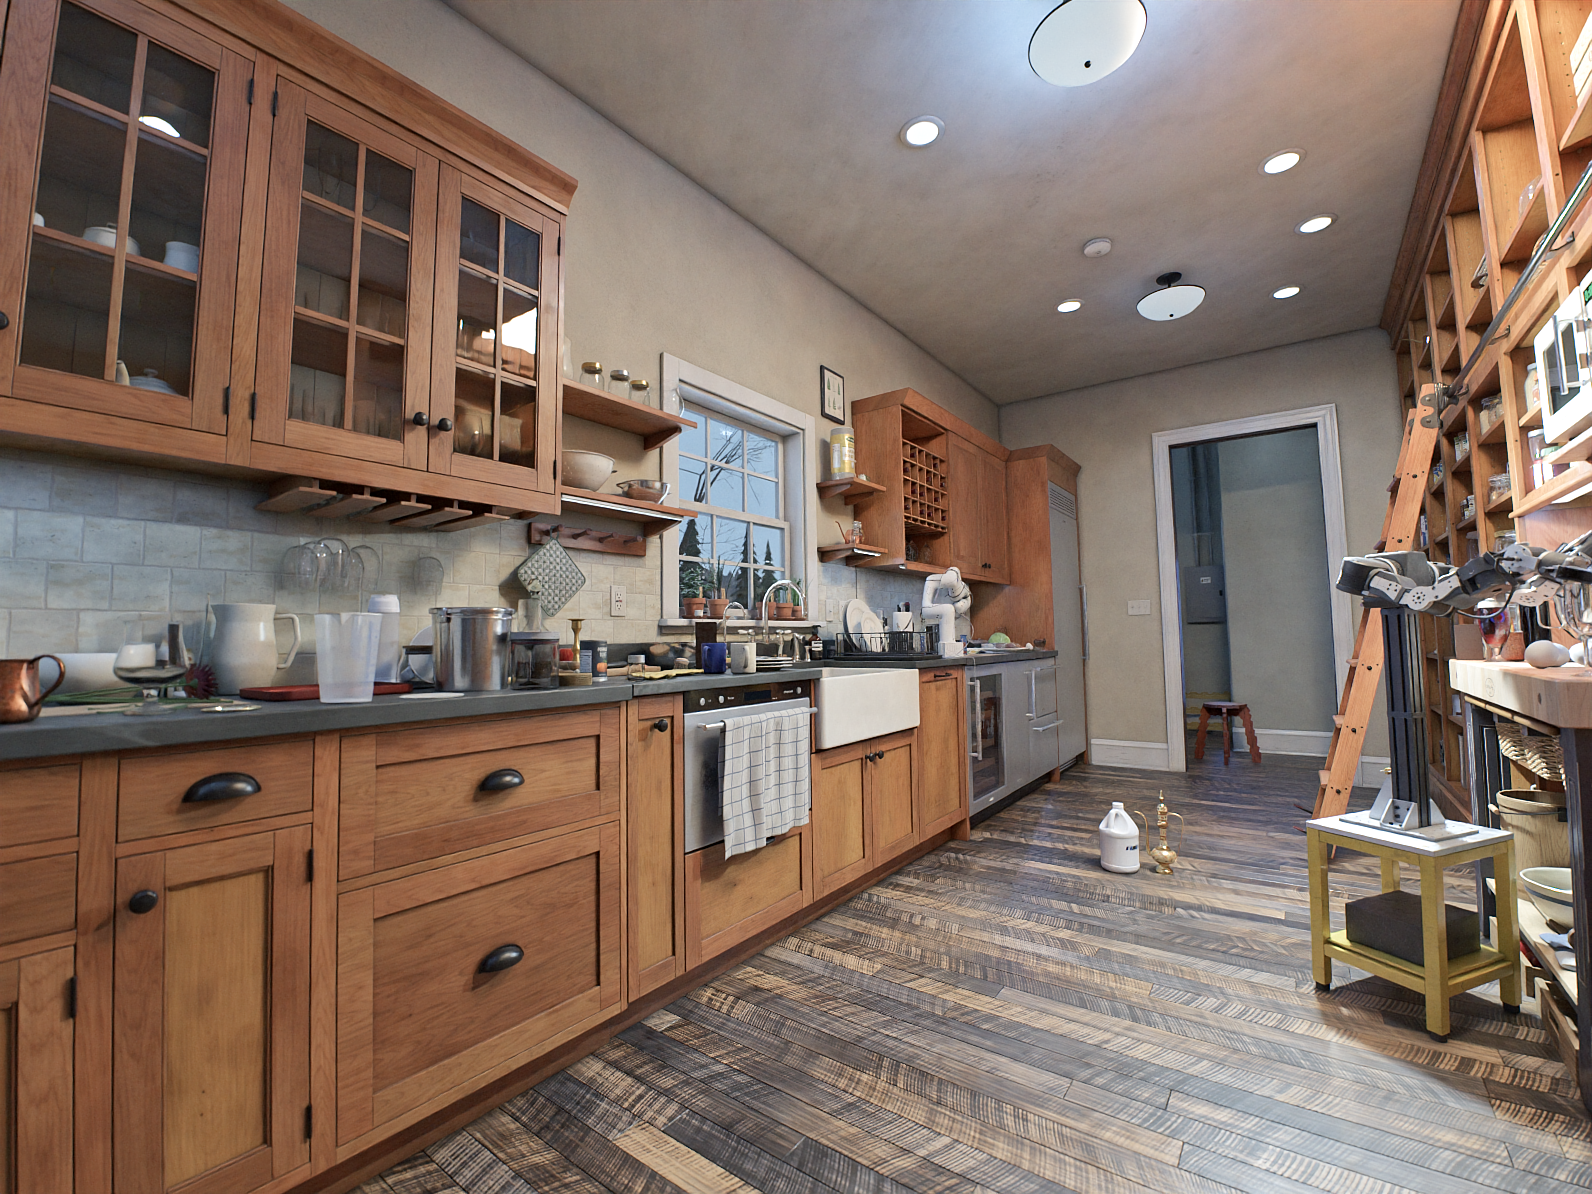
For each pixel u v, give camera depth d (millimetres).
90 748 929
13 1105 858
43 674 1208
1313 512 5533
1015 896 2654
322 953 1164
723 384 3021
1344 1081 1485
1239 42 2247
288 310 1422
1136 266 3687
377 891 1243
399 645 1877
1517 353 2260
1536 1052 1544
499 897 1440
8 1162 852
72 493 1365
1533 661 1686
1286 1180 1216
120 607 1417
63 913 912
